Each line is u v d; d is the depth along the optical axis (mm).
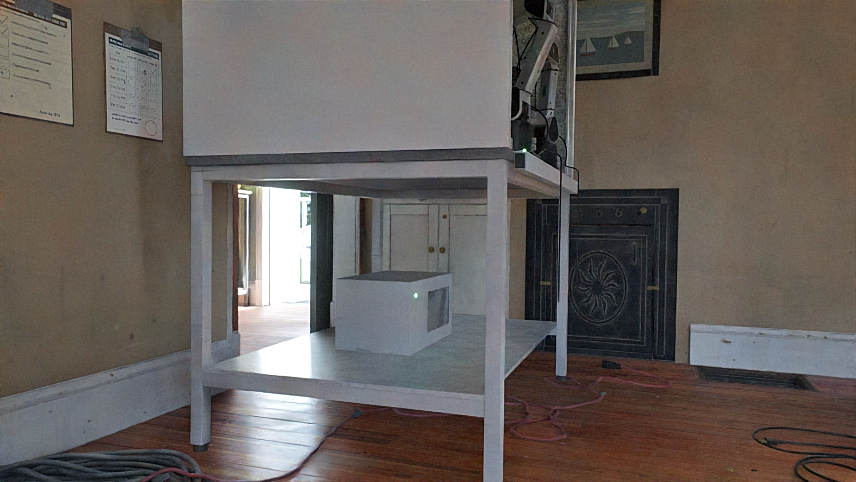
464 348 2033
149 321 2045
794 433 1975
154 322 2065
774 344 2810
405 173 1524
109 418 1881
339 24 1552
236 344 2421
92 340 1844
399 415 2092
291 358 1856
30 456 1652
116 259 1917
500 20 1423
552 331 2594
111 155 1892
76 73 1777
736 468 1680
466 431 1939
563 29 2595
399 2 1500
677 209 2950
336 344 1991
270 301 4807
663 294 2975
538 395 2359
